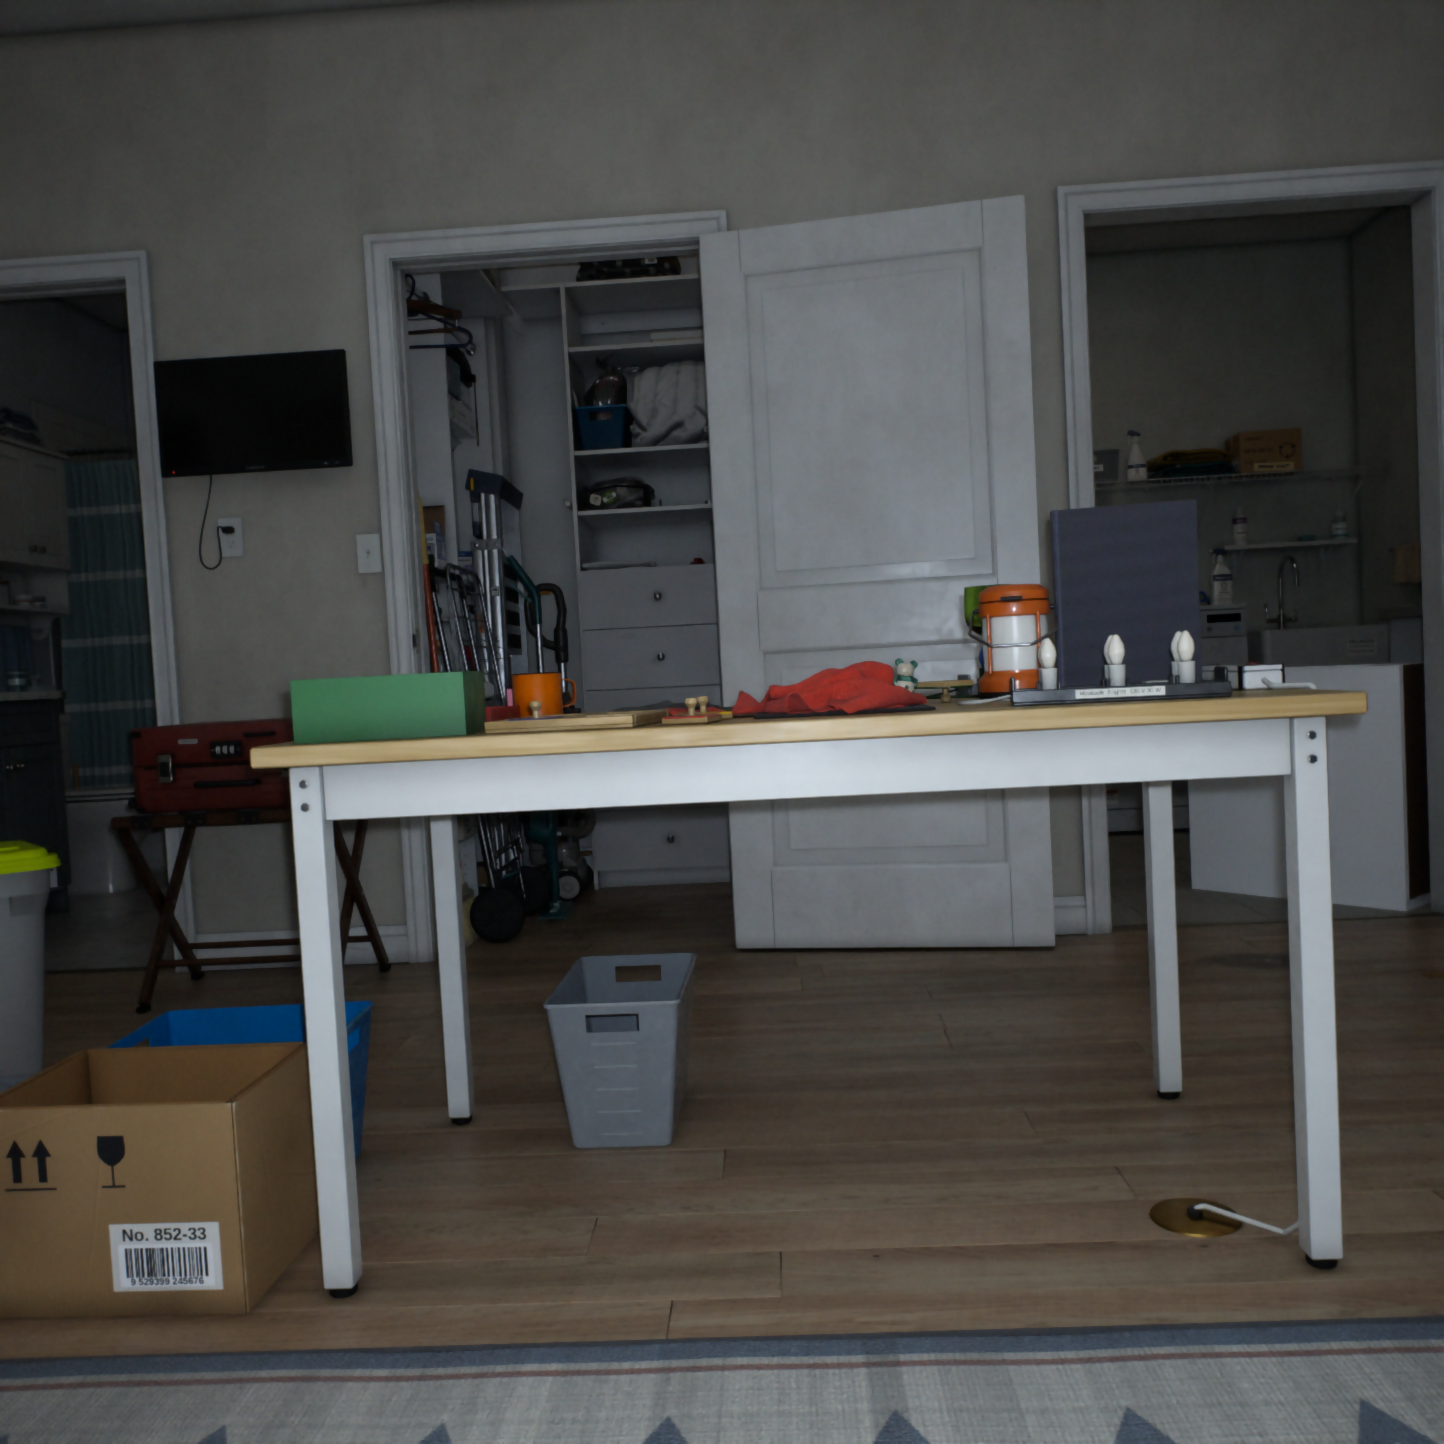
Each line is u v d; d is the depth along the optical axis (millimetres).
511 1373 1462
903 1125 2193
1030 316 3541
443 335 4274
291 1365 1505
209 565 3679
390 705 1637
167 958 3940
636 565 4766
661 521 5051
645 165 3570
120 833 3251
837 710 1660
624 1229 1839
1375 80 3471
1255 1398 1339
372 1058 2757
